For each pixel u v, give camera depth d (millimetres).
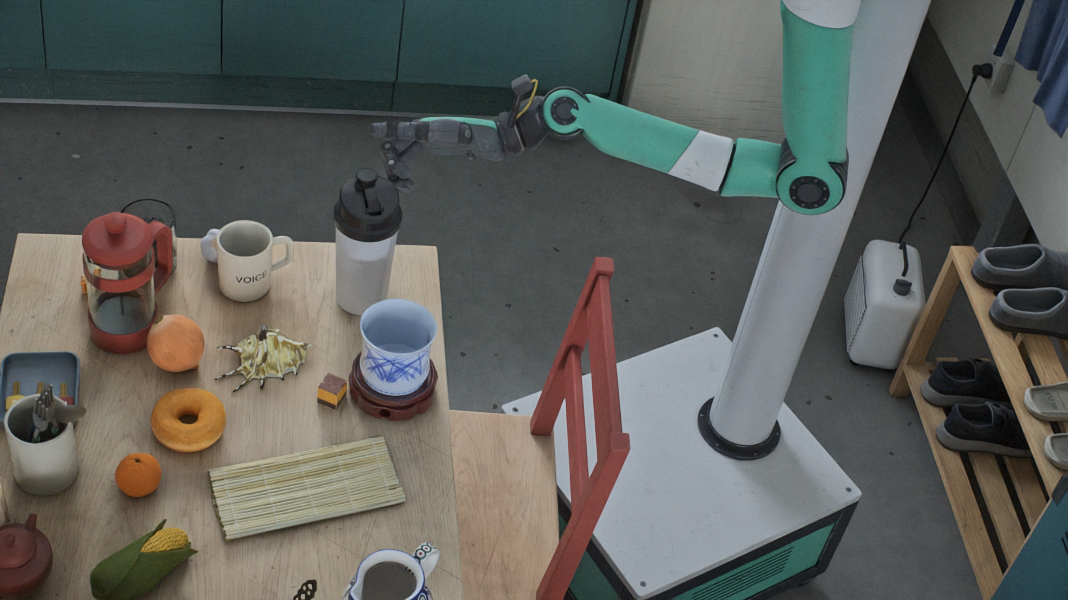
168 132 3560
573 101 2123
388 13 3432
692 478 2631
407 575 1797
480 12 3458
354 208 2053
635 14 3587
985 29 3478
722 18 3479
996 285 2900
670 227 3574
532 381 3153
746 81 3620
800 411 3203
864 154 2216
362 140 3640
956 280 3029
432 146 2170
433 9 3438
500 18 3476
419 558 1757
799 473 2675
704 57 3556
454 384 3115
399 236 3413
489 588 2222
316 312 2175
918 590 2901
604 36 3544
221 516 1881
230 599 1807
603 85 3648
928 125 4044
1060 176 3116
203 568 1833
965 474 2996
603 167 3699
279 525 1886
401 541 1908
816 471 2684
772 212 3671
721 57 3561
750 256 3541
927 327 3123
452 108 3732
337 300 2188
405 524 1928
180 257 2215
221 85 3603
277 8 3388
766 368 2537
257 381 2064
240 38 3435
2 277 3141
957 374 3151
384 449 1995
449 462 2013
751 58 3572
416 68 3553
